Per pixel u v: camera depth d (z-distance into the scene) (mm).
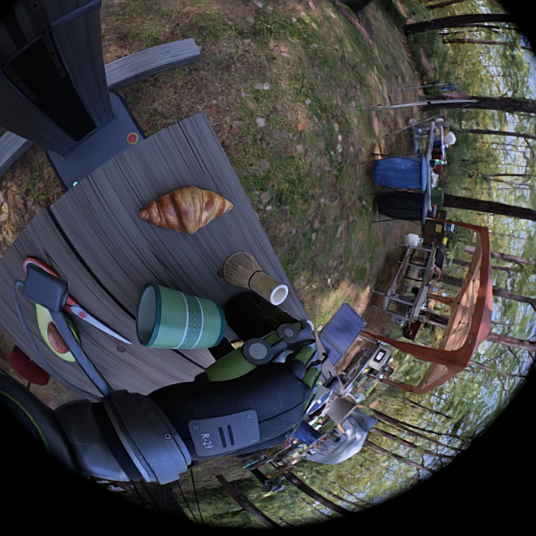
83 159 542
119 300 230
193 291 298
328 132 1647
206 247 304
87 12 107
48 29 75
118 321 227
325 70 1585
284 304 420
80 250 196
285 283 412
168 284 274
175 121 947
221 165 304
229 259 325
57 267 174
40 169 563
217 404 70
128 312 244
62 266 179
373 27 2509
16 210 482
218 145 297
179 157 267
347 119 1821
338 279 2004
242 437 60
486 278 1540
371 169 2024
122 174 224
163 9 733
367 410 8508
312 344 134
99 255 213
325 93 1592
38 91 160
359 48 2029
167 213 234
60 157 478
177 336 196
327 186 1689
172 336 191
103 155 587
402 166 1703
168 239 270
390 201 2042
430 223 4728
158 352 265
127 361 230
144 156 239
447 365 1146
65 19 86
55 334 132
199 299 257
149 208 228
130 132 635
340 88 1729
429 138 1957
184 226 246
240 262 310
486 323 1419
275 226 1399
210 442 51
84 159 544
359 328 2029
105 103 441
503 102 1738
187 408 63
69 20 93
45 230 163
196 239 294
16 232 484
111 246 223
